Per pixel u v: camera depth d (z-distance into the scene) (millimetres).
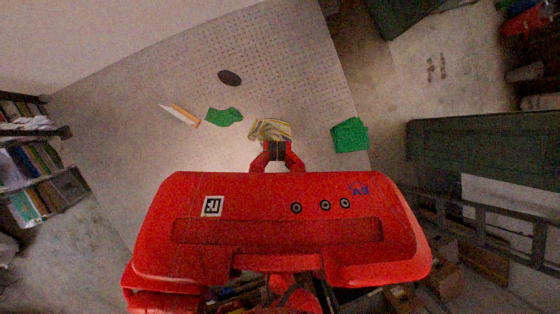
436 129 1169
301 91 613
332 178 104
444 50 1399
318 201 92
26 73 393
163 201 90
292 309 80
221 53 557
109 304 1479
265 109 605
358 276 56
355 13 1269
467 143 964
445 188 1308
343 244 76
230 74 514
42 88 467
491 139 831
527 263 759
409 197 1362
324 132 640
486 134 855
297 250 72
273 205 90
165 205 88
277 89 598
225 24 542
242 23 547
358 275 56
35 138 933
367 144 652
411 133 1424
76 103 527
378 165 1511
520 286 929
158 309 61
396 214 82
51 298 1403
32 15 284
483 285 1104
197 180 102
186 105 574
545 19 1214
